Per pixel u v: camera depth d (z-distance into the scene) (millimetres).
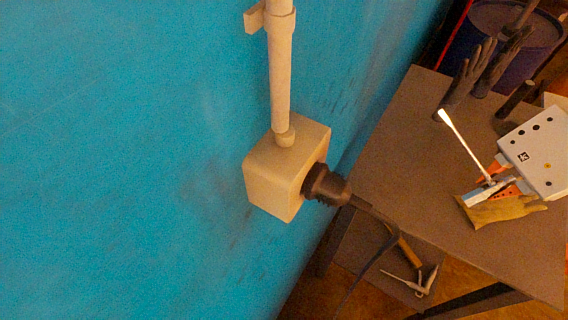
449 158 798
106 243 157
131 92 129
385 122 870
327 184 278
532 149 424
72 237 136
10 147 98
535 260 642
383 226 1294
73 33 99
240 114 221
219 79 180
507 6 1411
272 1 164
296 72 278
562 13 1544
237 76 195
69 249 138
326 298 1337
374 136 838
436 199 724
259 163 258
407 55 1182
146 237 186
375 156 797
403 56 1063
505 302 708
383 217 275
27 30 88
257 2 178
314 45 287
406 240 1258
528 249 656
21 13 86
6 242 111
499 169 465
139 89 132
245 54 192
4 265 115
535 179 417
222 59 173
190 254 252
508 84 1341
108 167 136
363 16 390
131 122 136
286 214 290
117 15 109
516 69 1282
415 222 688
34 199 113
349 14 337
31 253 122
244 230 352
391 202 718
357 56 458
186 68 151
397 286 1150
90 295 165
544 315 1314
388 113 892
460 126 867
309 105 357
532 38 1257
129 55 120
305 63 287
